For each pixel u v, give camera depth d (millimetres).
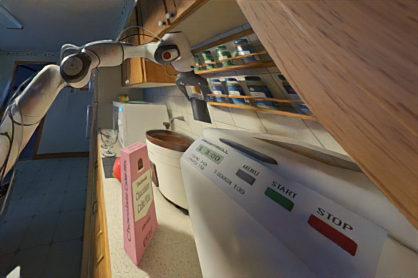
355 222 196
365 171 85
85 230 1210
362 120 84
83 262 1162
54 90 467
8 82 3460
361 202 204
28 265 1362
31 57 3798
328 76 90
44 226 1619
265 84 546
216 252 274
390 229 193
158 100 1325
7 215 1781
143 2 1016
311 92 95
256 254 221
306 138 475
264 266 215
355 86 85
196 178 309
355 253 184
